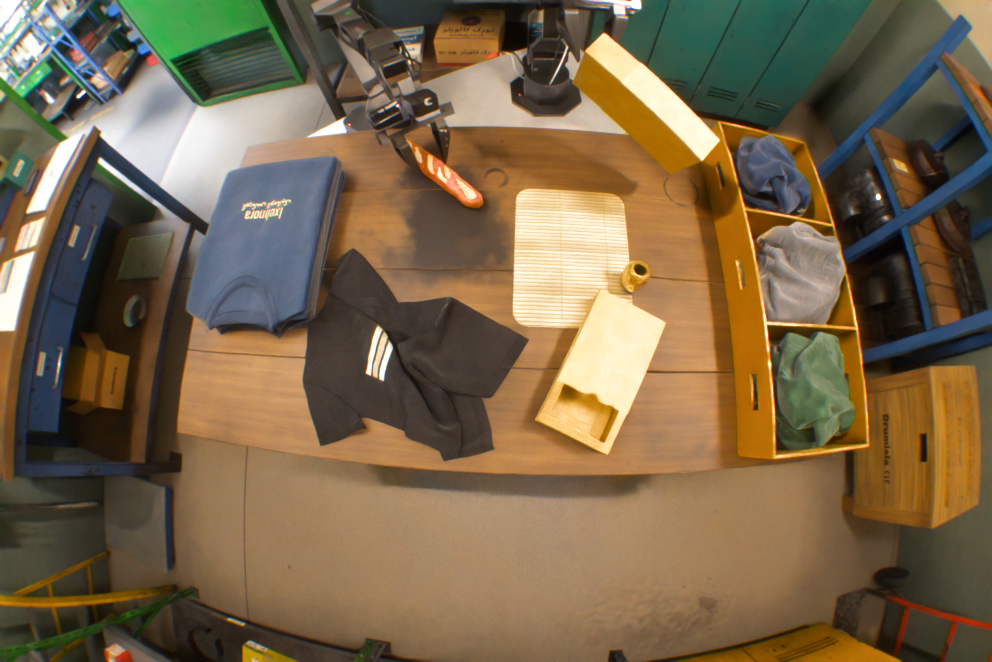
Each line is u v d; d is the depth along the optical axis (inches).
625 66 17.41
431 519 50.43
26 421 23.06
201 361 24.26
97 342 42.10
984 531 25.60
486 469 22.45
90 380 43.44
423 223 26.58
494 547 49.38
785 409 19.09
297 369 24.07
